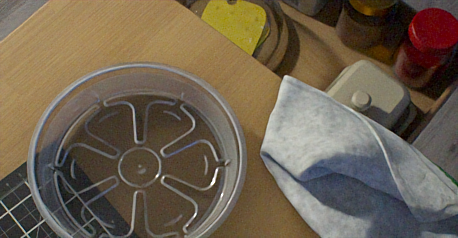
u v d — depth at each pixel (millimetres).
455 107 1500
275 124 631
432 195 592
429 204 588
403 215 603
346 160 588
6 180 612
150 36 681
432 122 1484
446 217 585
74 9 693
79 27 684
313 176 602
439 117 1489
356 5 943
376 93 918
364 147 603
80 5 695
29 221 597
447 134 1473
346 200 598
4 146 629
